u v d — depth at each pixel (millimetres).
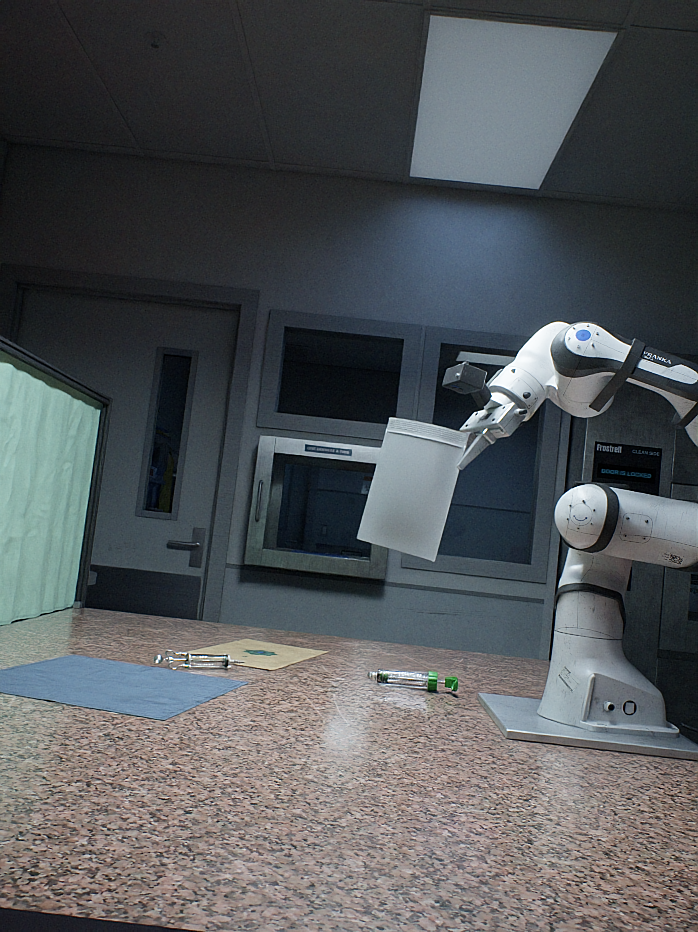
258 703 1313
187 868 666
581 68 2810
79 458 2215
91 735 1022
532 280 3829
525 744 1236
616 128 3182
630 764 1185
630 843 846
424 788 957
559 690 1374
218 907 605
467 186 3838
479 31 2671
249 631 2181
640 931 644
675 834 892
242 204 3878
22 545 1895
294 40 2844
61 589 2188
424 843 781
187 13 2760
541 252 3839
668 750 1254
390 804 885
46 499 1999
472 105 3121
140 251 3865
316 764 1005
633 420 3516
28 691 1214
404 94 3109
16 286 3874
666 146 3275
